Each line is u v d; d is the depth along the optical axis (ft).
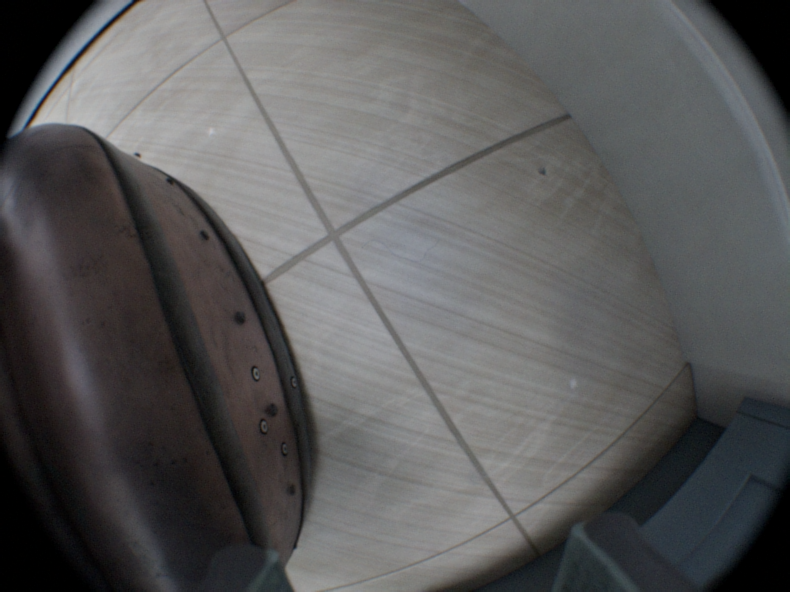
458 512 0.834
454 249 0.829
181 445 0.279
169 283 0.355
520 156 0.836
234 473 0.349
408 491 0.828
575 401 0.845
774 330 0.382
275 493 0.473
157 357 0.291
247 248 0.807
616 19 0.405
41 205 0.182
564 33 0.593
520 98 0.834
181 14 0.775
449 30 0.824
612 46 0.488
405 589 0.831
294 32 0.804
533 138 0.838
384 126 0.819
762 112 0.215
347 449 0.821
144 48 0.769
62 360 0.180
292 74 0.806
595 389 0.848
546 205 0.839
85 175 0.251
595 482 0.853
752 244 0.403
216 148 0.800
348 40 0.812
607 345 0.849
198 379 0.346
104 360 0.222
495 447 0.836
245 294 0.621
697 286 0.678
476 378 0.832
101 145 0.319
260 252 0.809
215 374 0.391
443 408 0.835
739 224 0.427
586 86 0.685
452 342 0.829
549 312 0.840
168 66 0.781
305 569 0.815
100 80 0.757
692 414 0.873
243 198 0.806
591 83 0.659
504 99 0.832
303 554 0.815
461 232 0.829
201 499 0.274
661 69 0.405
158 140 0.788
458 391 0.830
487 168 0.832
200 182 0.799
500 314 0.834
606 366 0.849
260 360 0.571
